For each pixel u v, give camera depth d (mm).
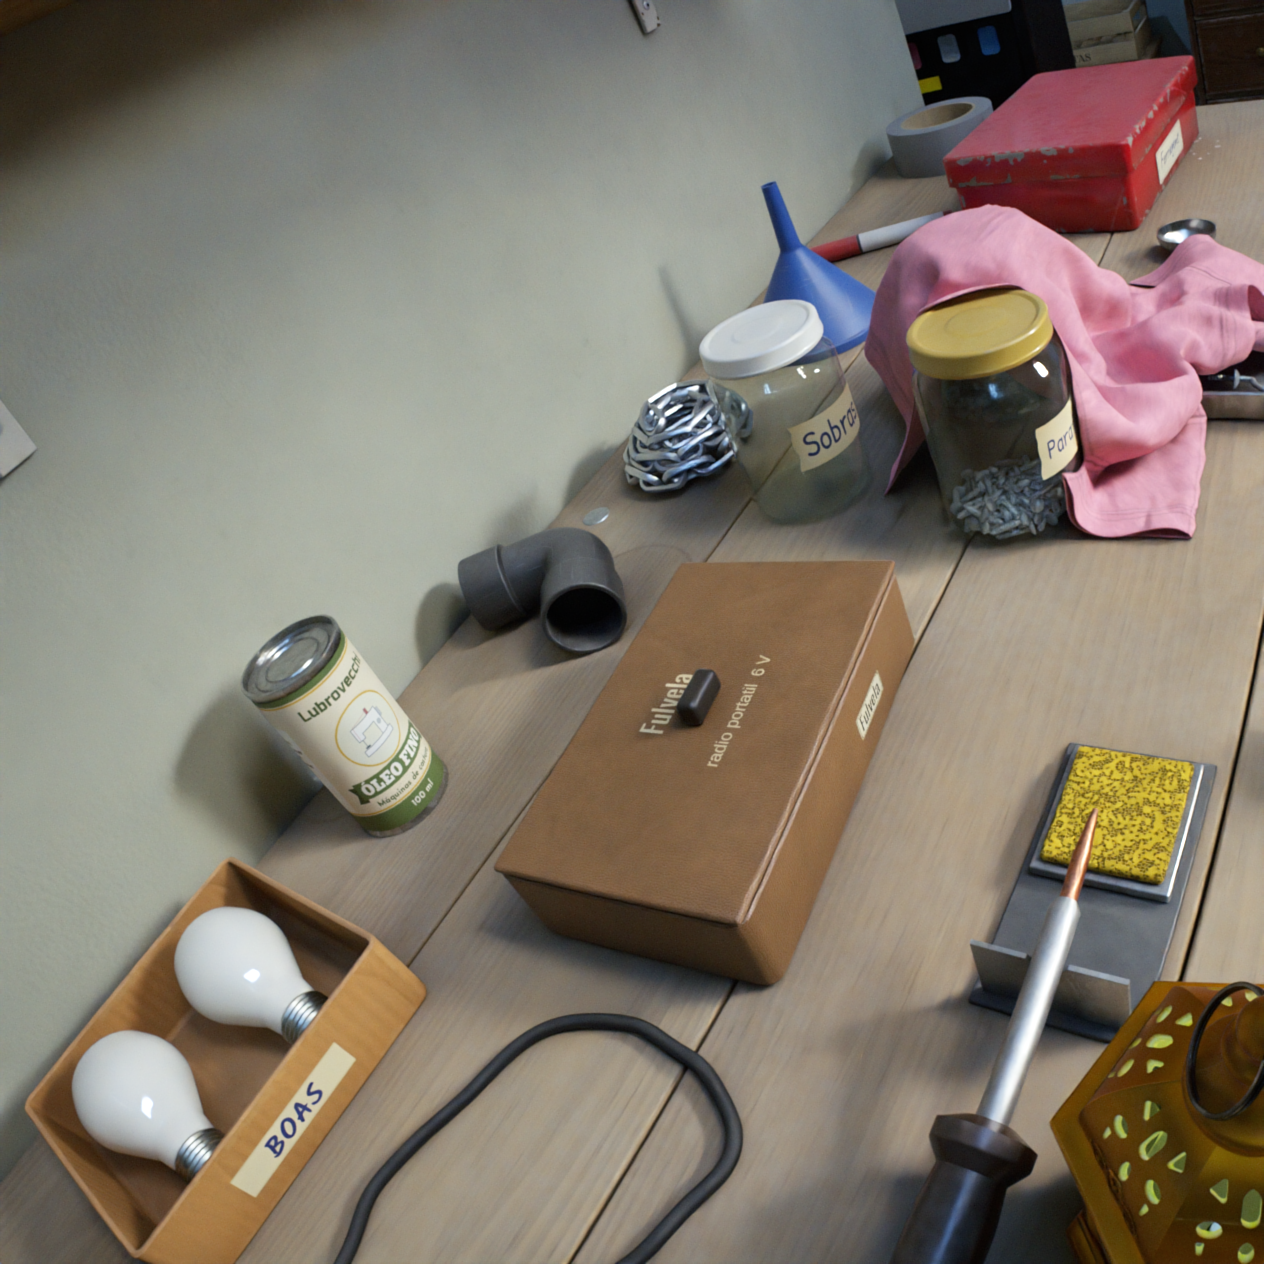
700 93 777
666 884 348
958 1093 298
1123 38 2444
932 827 381
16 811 429
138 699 476
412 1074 387
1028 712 403
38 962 441
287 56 491
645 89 724
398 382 583
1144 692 385
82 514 443
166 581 482
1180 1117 155
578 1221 313
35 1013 440
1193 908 310
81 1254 370
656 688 431
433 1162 351
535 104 639
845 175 976
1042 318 418
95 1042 419
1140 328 505
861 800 405
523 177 639
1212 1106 149
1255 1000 139
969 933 340
